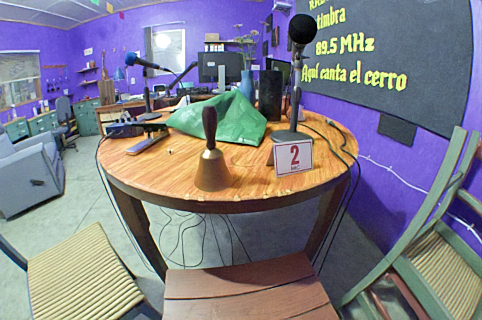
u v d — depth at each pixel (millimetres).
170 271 388
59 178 1163
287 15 1847
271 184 286
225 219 1153
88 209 1089
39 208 931
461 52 237
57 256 321
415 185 588
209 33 2678
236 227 1086
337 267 746
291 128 463
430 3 282
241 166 343
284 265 414
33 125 1515
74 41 2290
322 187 292
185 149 418
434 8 275
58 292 219
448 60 314
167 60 8132
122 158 368
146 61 641
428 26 351
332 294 606
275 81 578
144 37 2581
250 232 1046
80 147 2334
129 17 2410
